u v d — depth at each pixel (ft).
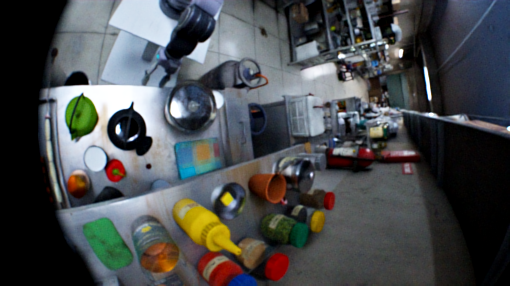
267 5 8.186
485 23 4.455
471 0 4.867
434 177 2.479
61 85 1.174
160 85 1.131
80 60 1.798
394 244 1.278
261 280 1.061
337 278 1.031
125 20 1.445
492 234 0.535
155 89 1.865
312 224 1.552
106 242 0.407
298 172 1.548
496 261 0.329
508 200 0.468
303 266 1.217
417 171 2.944
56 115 0.620
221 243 0.616
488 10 3.655
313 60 9.255
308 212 2.162
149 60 3.471
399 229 1.478
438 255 0.934
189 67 4.654
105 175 1.185
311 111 4.124
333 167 4.135
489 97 5.714
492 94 5.370
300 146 2.232
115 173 1.206
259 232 1.454
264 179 1.321
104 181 1.157
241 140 2.827
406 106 32.790
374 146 5.134
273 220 1.424
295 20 9.454
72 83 1.549
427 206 1.730
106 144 1.253
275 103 4.581
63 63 1.325
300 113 4.226
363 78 32.286
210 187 1.116
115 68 2.697
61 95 0.694
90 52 2.025
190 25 0.759
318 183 3.245
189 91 1.759
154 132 1.832
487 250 0.519
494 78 4.952
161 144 1.903
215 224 0.691
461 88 9.511
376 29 7.001
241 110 2.881
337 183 3.119
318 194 1.940
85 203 0.850
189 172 2.179
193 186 1.004
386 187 2.579
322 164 1.975
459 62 9.003
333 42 7.951
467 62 7.721
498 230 0.481
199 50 2.607
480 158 0.935
